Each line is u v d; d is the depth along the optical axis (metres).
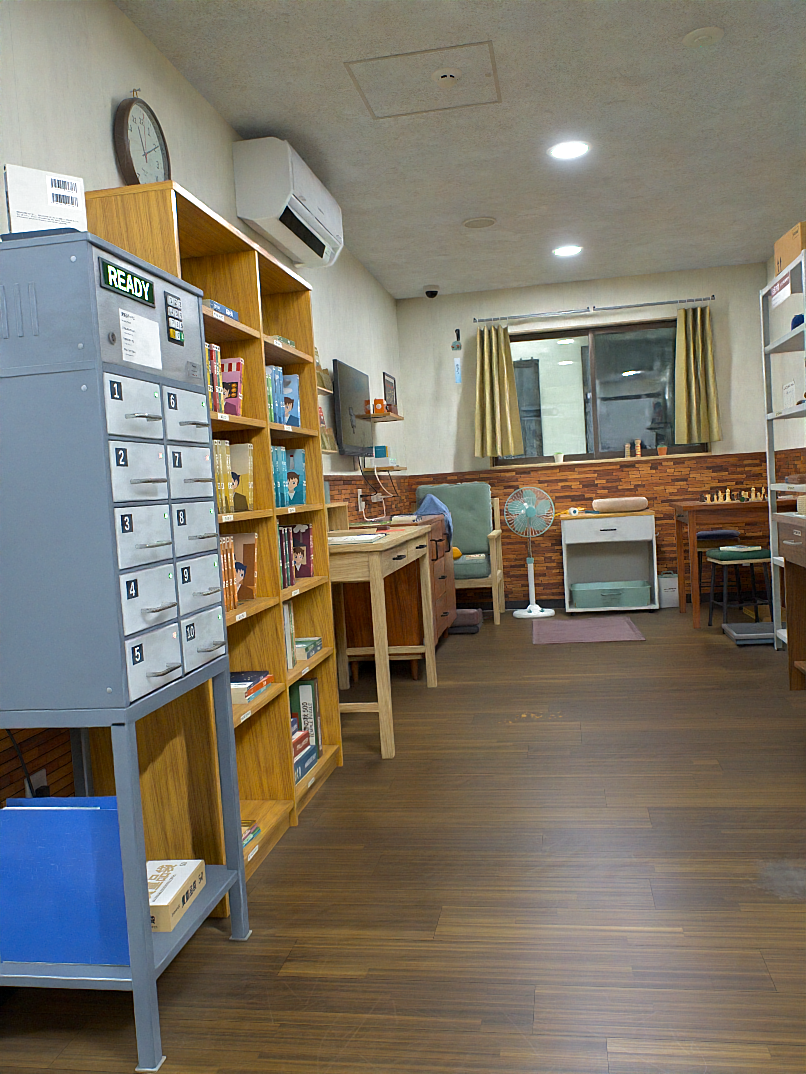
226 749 1.896
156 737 2.025
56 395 1.446
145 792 2.038
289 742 2.538
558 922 1.906
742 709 3.469
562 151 3.754
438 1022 1.579
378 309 5.858
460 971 1.739
